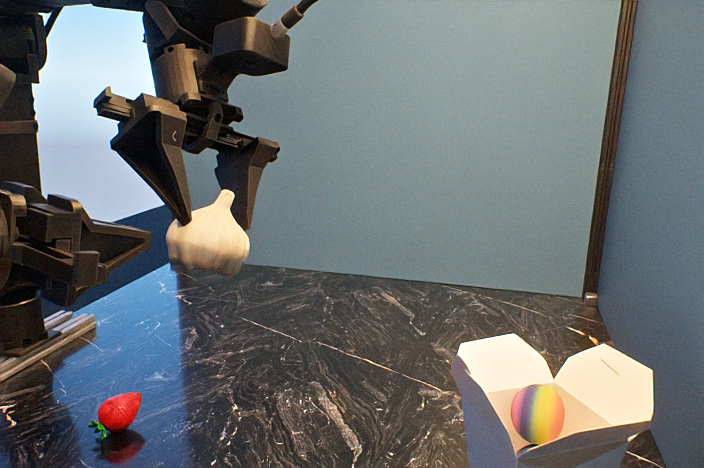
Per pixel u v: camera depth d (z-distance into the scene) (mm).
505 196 989
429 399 666
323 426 611
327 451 570
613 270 855
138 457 557
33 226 308
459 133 982
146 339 810
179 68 457
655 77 712
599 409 492
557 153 950
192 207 1152
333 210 1077
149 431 599
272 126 1066
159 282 1040
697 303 506
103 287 3159
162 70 462
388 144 1019
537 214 983
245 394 671
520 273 1016
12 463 548
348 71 1004
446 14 941
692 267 525
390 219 1052
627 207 799
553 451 436
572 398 519
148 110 402
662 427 575
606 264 910
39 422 613
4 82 288
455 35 945
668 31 674
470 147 984
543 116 942
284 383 697
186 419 620
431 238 1041
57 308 2861
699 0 574
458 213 1017
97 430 588
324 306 940
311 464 550
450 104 974
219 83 465
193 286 1023
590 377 514
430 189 1019
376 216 1058
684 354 528
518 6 911
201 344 797
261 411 637
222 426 608
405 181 1027
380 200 1048
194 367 733
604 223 940
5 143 644
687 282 535
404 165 1021
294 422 617
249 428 605
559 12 898
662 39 696
